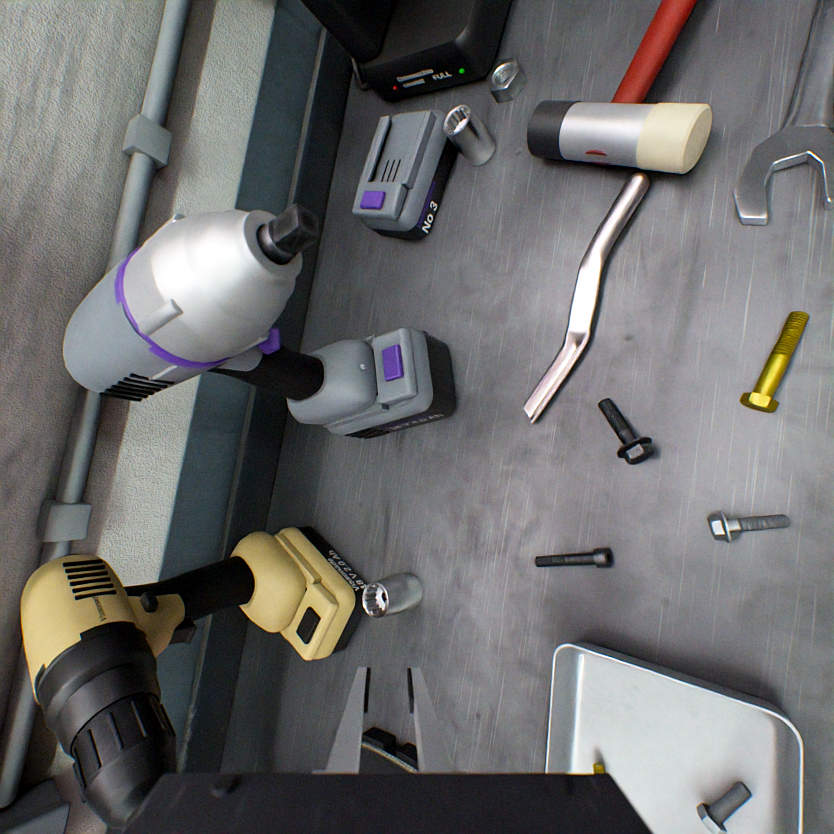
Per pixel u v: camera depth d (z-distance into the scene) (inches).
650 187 13.56
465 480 15.65
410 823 4.75
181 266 8.05
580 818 4.87
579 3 16.00
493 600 14.38
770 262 11.51
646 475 12.40
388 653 16.38
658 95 13.85
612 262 13.87
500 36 17.45
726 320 11.88
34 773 16.20
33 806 15.34
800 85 11.42
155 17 17.12
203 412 19.78
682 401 12.17
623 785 11.54
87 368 10.30
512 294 15.73
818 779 9.58
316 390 14.72
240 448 20.40
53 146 15.10
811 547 10.22
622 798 5.18
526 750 13.09
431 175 17.45
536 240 15.51
